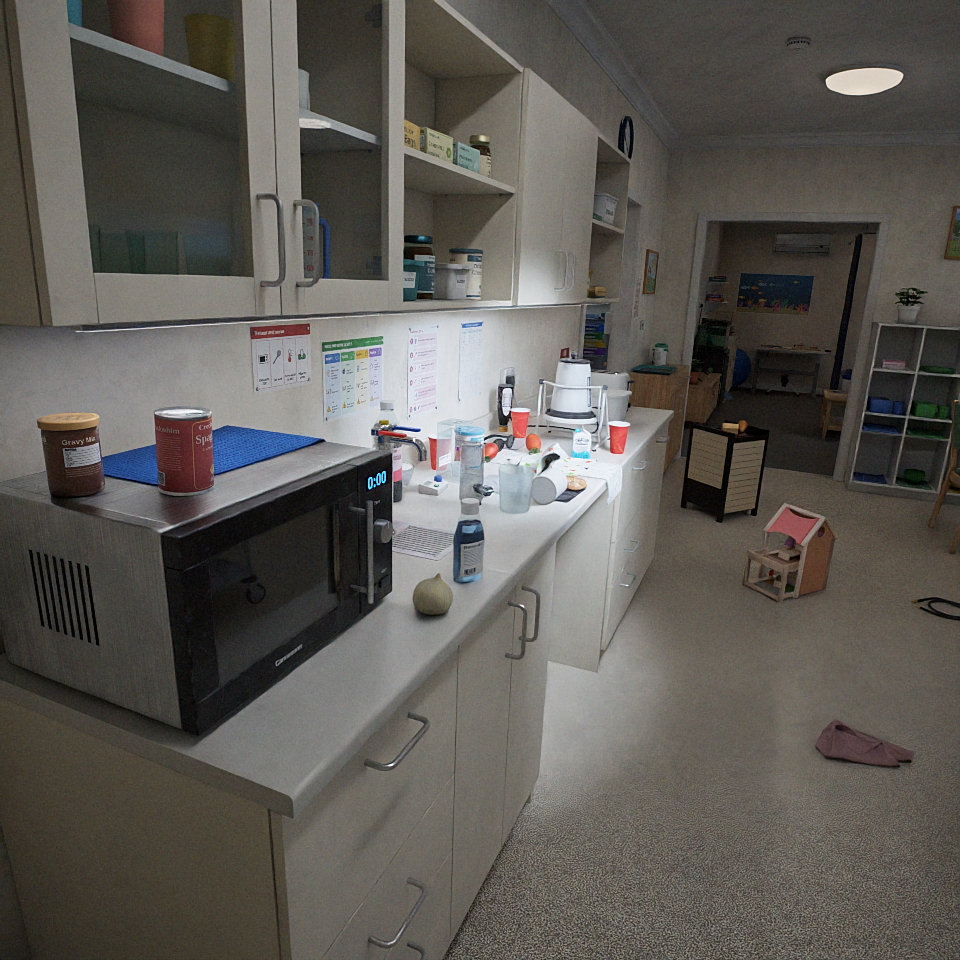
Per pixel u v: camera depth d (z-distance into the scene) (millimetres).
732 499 4576
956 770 2223
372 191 1423
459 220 2089
